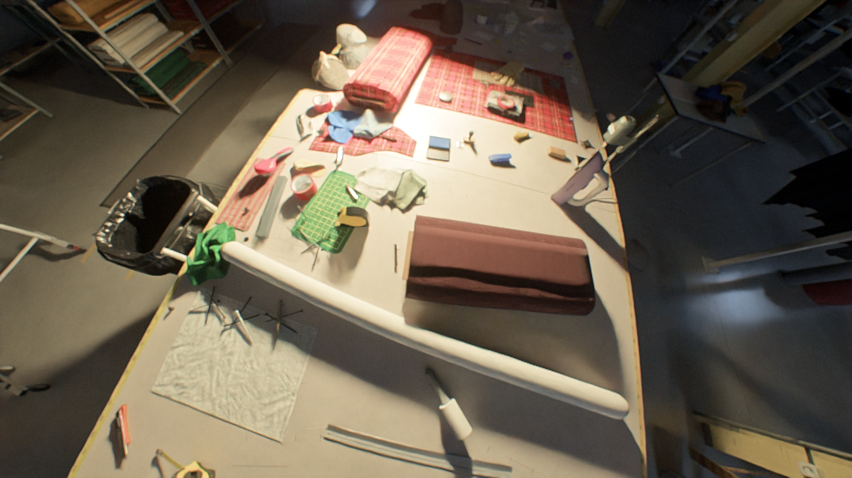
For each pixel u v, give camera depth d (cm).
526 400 65.2
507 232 75.1
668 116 232.5
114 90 251.5
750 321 165.4
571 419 63.1
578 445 60.1
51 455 107.6
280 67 274.4
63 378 124.9
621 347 72.3
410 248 76.8
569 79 139.5
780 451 96.5
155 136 218.9
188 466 51.0
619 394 66.1
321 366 66.9
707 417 127.6
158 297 152.4
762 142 151.6
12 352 127.8
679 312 166.9
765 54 254.8
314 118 109.9
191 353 65.1
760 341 158.3
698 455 121.1
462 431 56.3
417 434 60.7
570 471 57.3
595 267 84.5
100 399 122.5
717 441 122.3
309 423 60.2
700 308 168.9
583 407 60.1
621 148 90.8
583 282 68.2
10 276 149.2
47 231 167.5
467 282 67.5
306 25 326.2
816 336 161.2
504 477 56.4
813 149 284.8
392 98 102.7
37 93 247.1
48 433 111.9
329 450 57.7
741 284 179.9
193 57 261.2
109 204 181.6
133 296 151.2
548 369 69.1
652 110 232.4
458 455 58.7
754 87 354.4
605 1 352.3
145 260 70.8
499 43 152.3
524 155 106.2
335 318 73.1
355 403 63.3
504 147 107.5
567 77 140.3
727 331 161.2
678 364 149.9
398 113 113.4
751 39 155.0
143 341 65.2
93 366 129.8
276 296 74.6
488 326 74.3
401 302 76.3
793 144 285.1
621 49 360.2
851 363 151.7
